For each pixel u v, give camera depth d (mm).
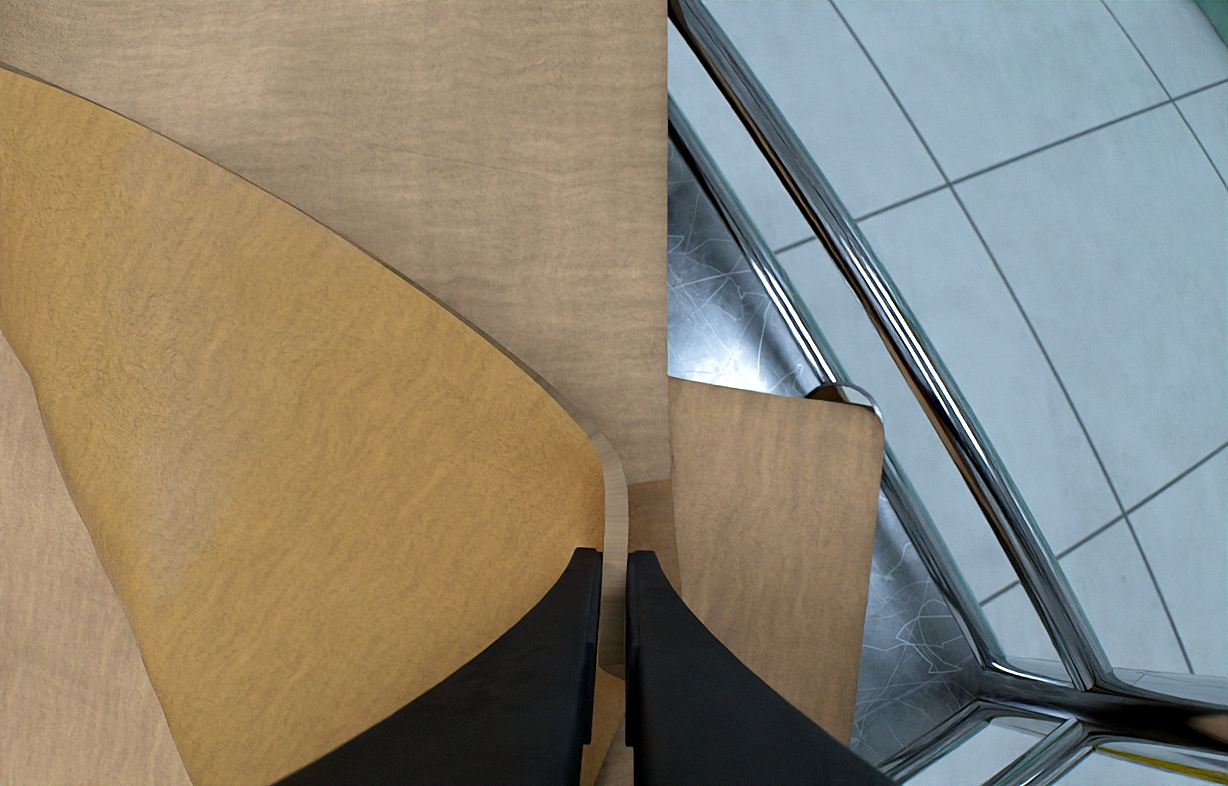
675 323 205
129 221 126
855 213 907
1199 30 1033
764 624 167
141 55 176
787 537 174
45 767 162
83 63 172
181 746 127
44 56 167
